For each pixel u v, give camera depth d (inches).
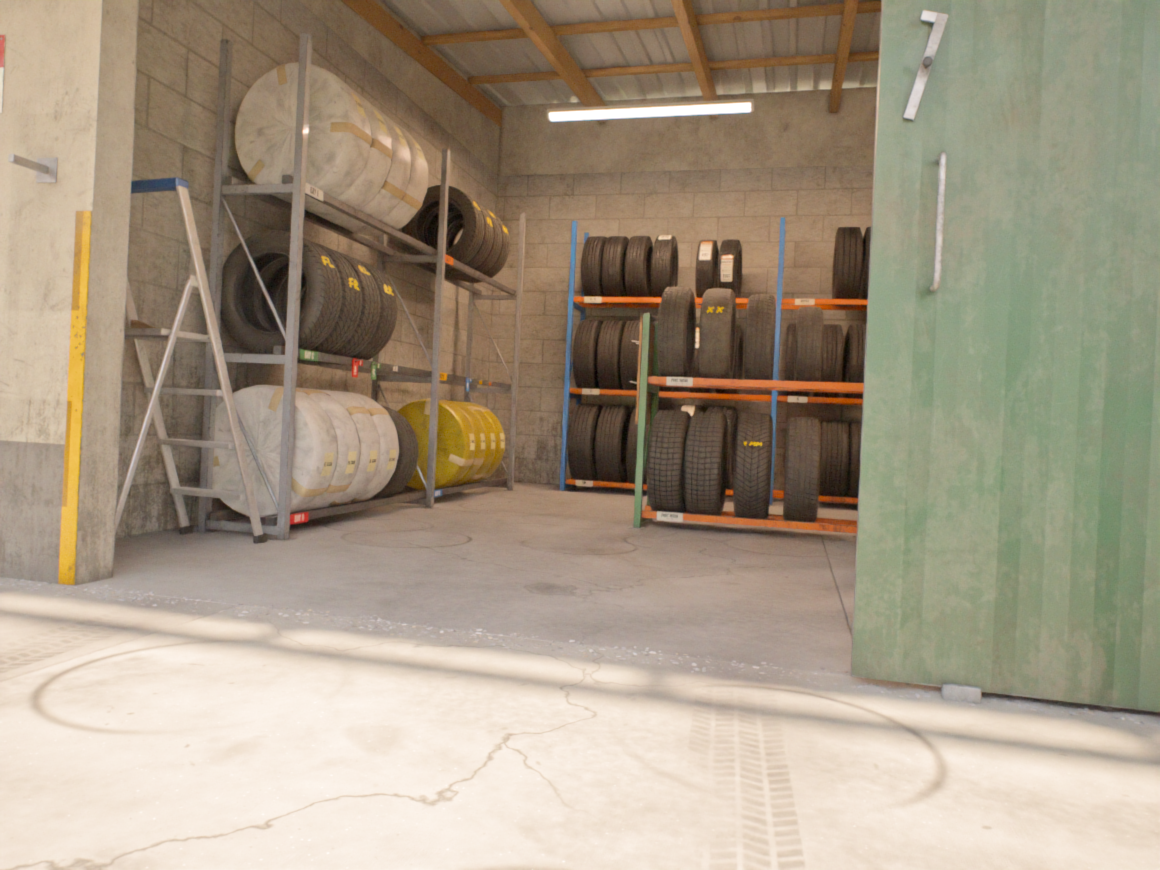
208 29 153.62
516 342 263.77
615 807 50.02
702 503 179.82
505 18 227.49
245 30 163.74
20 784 49.39
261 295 161.43
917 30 75.21
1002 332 73.18
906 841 47.51
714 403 283.97
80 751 54.39
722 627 96.37
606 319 293.73
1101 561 71.16
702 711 67.61
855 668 76.31
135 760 53.42
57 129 103.52
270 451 149.80
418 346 246.09
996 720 68.77
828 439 248.75
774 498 278.65
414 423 220.49
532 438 300.10
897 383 75.30
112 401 106.45
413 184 179.47
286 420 144.62
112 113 104.36
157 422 139.01
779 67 260.07
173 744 56.20
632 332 264.63
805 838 47.31
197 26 150.81
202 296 126.30
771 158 280.10
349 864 42.37
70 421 102.29
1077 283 71.85
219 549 132.48
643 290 266.22
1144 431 70.78
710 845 46.01
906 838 47.86
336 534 154.24
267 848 43.54
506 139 303.78
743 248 282.14
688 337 196.95
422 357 249.10
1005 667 73.09
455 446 217.19
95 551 104.91
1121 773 58.85
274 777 51.91
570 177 297.58
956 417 74.45
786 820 49.38
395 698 67.28
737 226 282.74
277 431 149.36
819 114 276.37
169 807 47.44
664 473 178.83
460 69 269.62
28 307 104.34
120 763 52.88
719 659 82.94
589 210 295.75
